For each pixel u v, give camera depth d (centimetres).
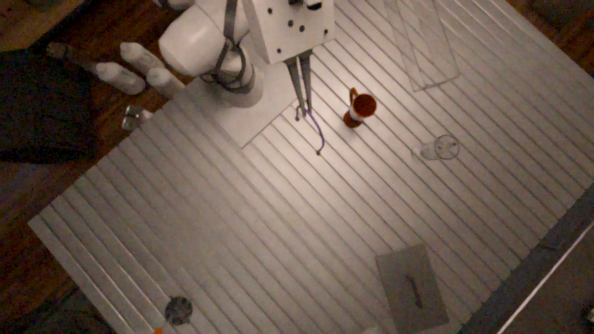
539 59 88.9
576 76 88.3
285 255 80.5
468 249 81.2
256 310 78.5
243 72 64.4
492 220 82.3
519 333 76.5
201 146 84.4
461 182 84.8
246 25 51.5
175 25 46.7
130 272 79.6
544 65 88.8
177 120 85.4
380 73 87.9
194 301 79.8
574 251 79.5
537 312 77.3
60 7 158.9
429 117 86.2
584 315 77.3
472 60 88.7
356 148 84.7
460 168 84.2
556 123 86.2
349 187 84.4
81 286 79.0
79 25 183.1
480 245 81.3
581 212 87.3
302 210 82.2
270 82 85.8
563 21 179.8
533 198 83.2
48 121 142.2
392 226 81.8
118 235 80.9
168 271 80.8
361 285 79.6
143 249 80.4
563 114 86.6
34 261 163.8
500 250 81.2
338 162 84.1
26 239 165.4
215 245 80.7
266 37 28.2
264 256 80.4
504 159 84.6
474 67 88.5
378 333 76.9
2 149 129.9
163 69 152.6
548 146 85.3
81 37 182.1
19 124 131.4
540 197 83.3
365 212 82.3
